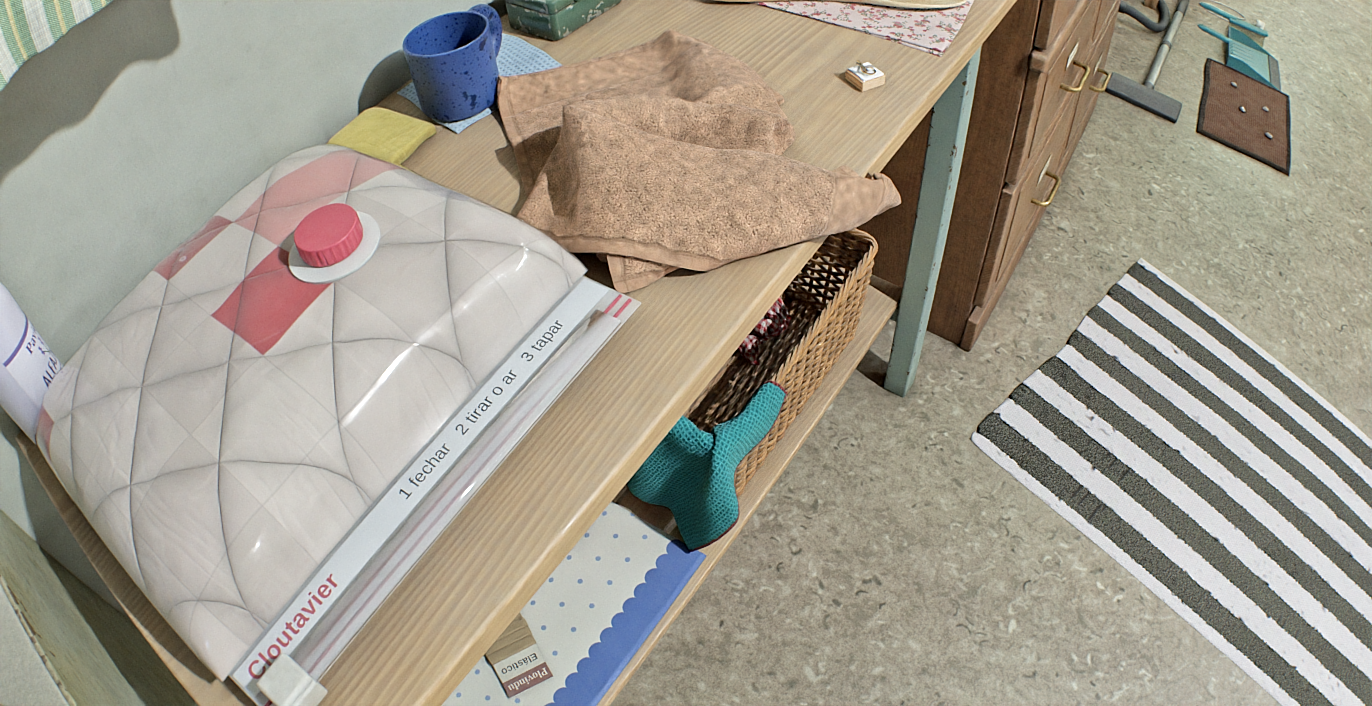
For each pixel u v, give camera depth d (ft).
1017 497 4.579
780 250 2.149
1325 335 5.154
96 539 1.681
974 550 4.399
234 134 2.275
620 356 1.962
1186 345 5.147
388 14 2.582
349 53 2.523
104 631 2.026
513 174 2.395
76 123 1.767
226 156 2.284
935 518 4.539
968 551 4.398
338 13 2.404
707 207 2.080
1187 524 4.350
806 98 2.559
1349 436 4.587
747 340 4.259
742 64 2.535
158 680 2.152
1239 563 4.150
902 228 4.895
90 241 1.960
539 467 1.787
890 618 4.196
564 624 3.502
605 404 1.881
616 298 1.977
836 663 4.065
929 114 4.224
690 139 2.331
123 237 2.061
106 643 1.932
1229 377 4.952
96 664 1.662
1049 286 5.555
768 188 2.117
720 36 2.815
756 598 4.316
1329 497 4.307
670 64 2.647
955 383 5.095
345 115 2.633
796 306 4.527
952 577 4.311
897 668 4.022
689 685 4.036
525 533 1.690
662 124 2.302
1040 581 4.247
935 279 4.364
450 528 1.702
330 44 2.438
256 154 2.384
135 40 1.822
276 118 2.390
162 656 1.503
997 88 3.863
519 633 3.447
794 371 3.613
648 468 3.518
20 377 1.662
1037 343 5.253
